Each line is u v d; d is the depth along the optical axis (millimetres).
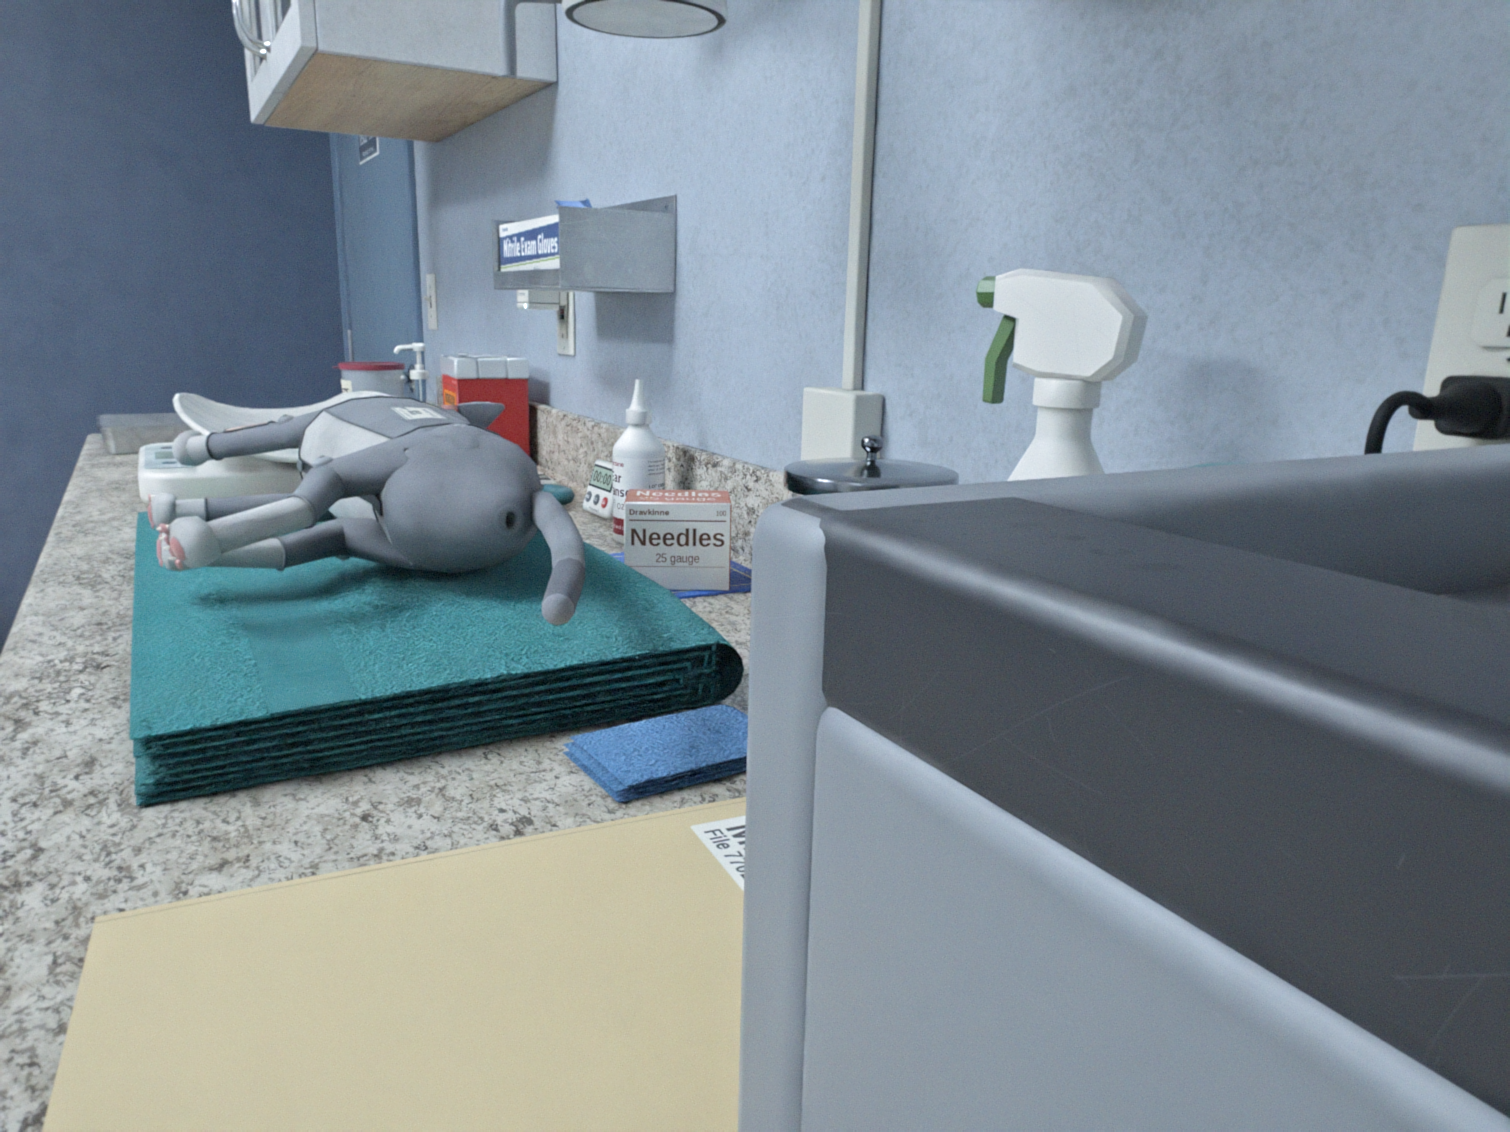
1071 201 685
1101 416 678
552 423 1570
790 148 972
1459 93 484
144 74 2948
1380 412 435
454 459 734
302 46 1333
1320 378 550
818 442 916
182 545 648
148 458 1356
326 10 1332
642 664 663
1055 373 557
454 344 2125
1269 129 563
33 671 732
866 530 166
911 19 808
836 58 897
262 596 742
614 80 1309
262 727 569
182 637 661
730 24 1048
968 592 143
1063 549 152
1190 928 115
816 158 936
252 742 564
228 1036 366
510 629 685
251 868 487
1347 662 105
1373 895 97
